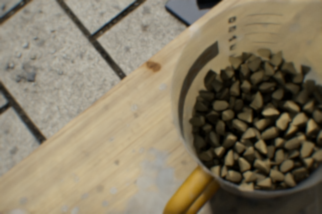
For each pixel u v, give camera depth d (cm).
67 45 132.7
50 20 133.8
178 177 62.9
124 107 64.3
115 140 63.7
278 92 57.9
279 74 57.7
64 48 132.6
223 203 62.3
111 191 62.9
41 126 130.2
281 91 58.0
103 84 131.0
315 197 62.0
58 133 64.2
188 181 50.2
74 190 63.1
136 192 62.8
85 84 131.2
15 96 131.4
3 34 133.7
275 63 58.0
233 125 57.9
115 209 62.6
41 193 63.2
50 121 130.2
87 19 133.5
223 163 60.6
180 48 65.0
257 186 58.7
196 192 50.0
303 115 57.3
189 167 63.0
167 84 64.5
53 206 62.9
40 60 132.4
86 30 133.6
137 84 64.6
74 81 131.4
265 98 59.3
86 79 131.3
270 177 57.4
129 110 64.2
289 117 58.2
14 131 130.2
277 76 57.8
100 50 132.7
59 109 130.6
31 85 131.6
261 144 57.6
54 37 133.1
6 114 130.9
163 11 133.0
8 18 134.8
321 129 58.7
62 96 131.0
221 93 59.5
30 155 63.9
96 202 62.8
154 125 63.8
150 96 64.3
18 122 130.5
